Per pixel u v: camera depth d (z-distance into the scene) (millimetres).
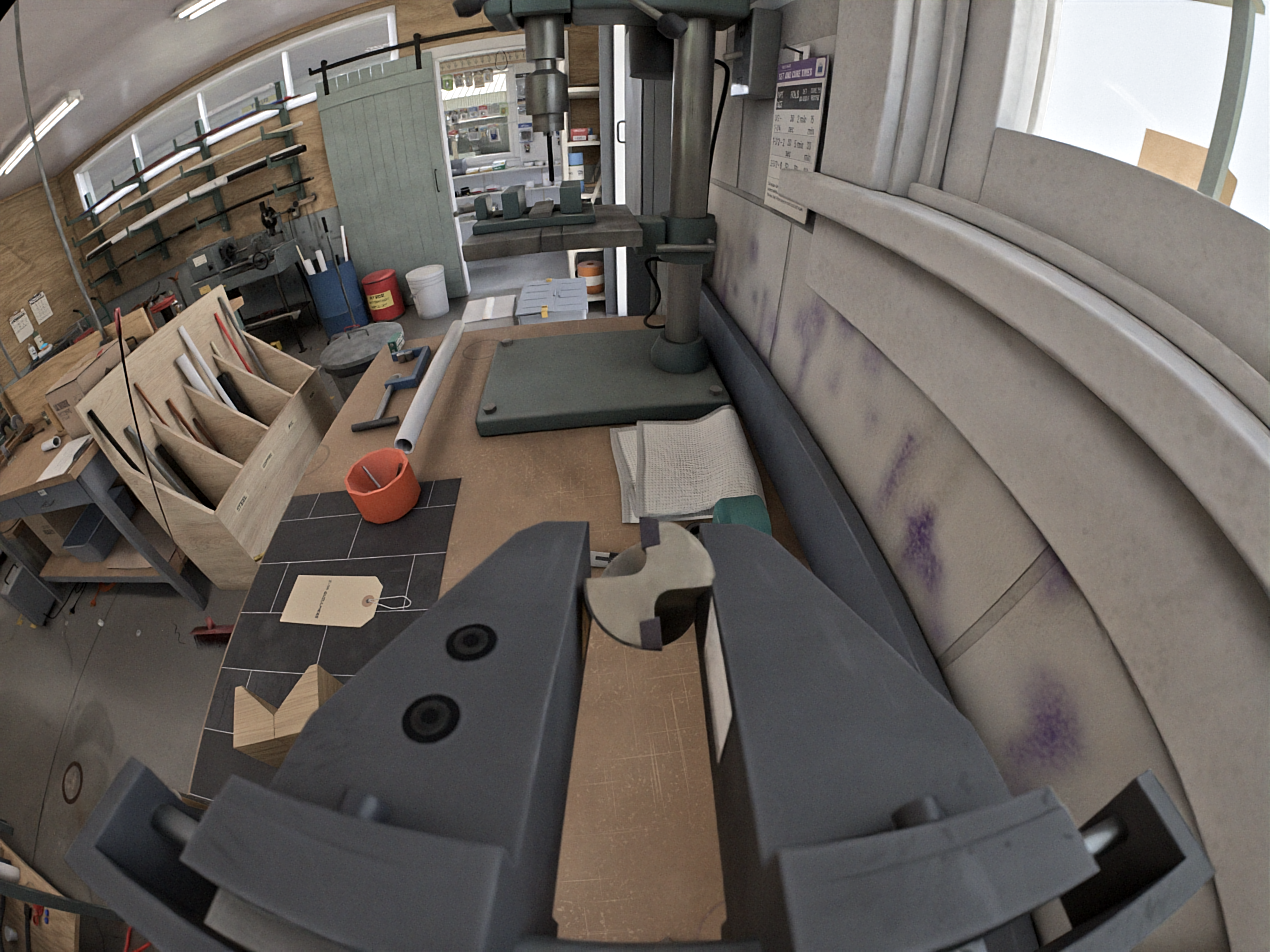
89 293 2094
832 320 382
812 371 438
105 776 686
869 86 220
